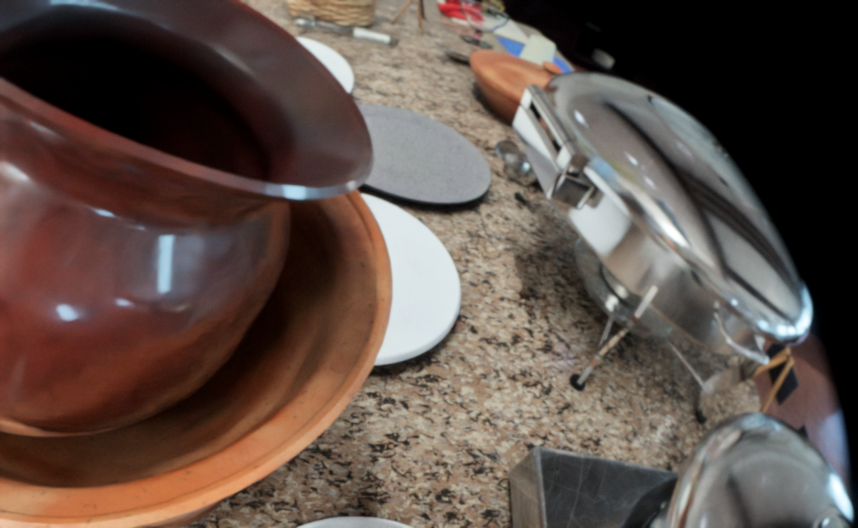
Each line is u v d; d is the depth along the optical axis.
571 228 0.587
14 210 0.143
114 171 0.127
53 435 0.236
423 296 0.557
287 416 0.243
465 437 0.521
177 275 0.179
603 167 0.327
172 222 0.165
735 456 0.274
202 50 0.190
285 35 0.185
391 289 0.257
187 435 0.315
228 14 0.177
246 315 0.222
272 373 0.313
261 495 0.501
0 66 0.179
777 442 0.266
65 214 0.149
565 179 0.369
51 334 0.172
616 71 2.563
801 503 0.232
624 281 0.415
